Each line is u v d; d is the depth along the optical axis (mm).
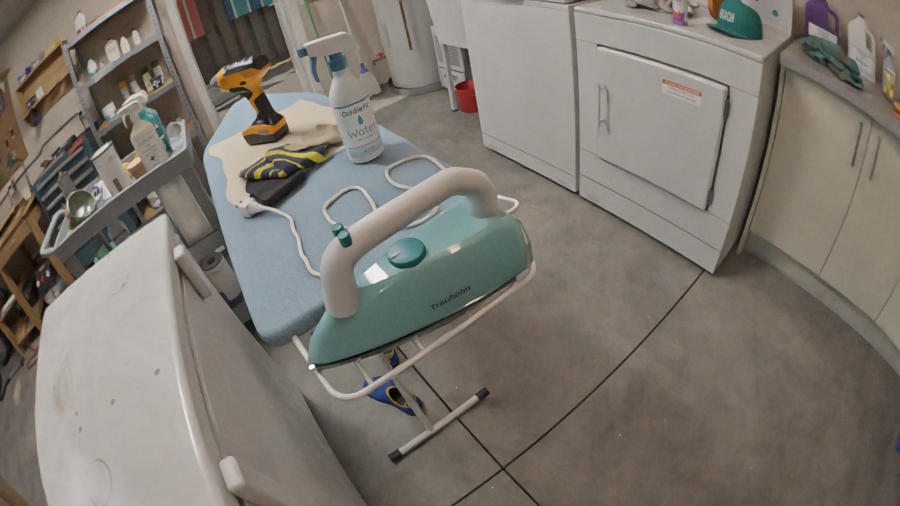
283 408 941
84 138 1828
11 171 1605
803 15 999
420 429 1231
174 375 470
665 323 1335
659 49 1120
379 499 1067
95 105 2054
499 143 2216
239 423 571
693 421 1046
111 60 1907
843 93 702
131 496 321
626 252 1618
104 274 700
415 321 439
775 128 1058
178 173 1117
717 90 1002
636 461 1010
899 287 686
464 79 2845
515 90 1860
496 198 460
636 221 1651
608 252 1638
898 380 688
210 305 847
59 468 324
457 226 460
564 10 1348
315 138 828
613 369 1257
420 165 679
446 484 1080
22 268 1902
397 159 708
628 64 1241
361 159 712
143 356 503
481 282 455
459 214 475
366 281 422
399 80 3227
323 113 947
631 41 1194
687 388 1135
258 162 758
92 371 489
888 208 688
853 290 949
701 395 1101
